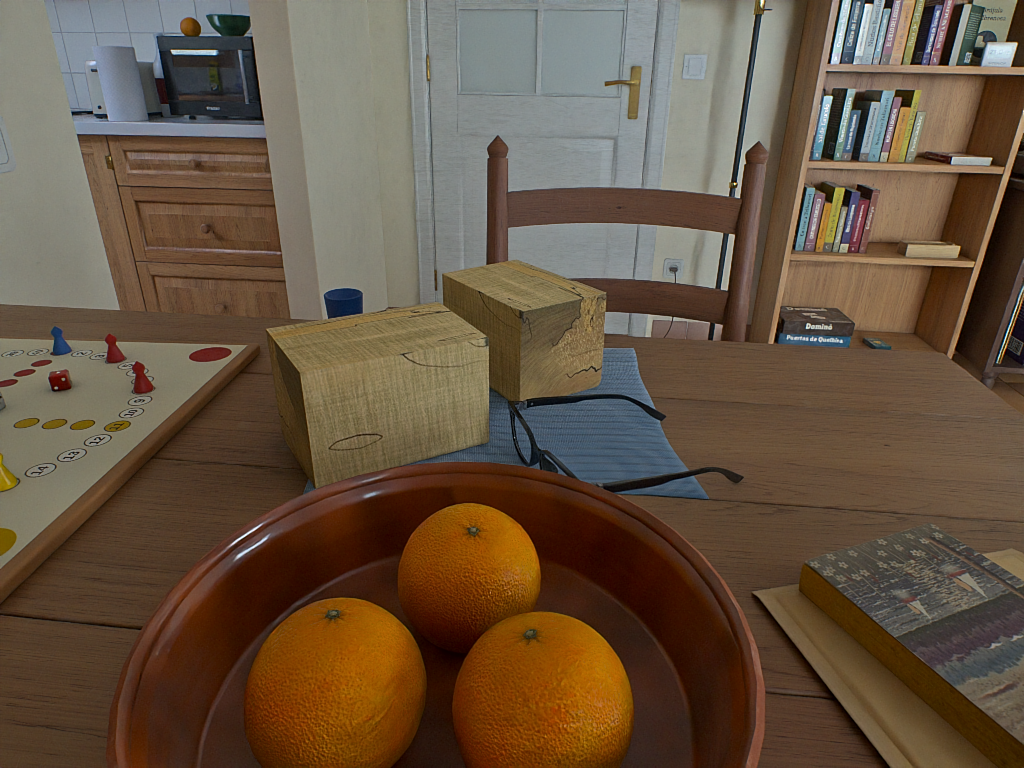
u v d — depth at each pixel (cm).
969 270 241.4
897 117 227.0
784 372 71.0
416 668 27.6
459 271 69.5
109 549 42.9
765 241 272.0
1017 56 220.5
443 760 29.1
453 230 284.8
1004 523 46.9
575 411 61.8
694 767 28.8
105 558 42.1
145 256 239.9
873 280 271.8
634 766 29.0
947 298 255.0
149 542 43.7
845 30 217.8
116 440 53.3
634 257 281.1
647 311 99.7
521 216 96.0
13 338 73.6
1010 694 30.2
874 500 49.3
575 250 282.9
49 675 33.8
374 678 25.7
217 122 222.5
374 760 25.6
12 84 99.5
